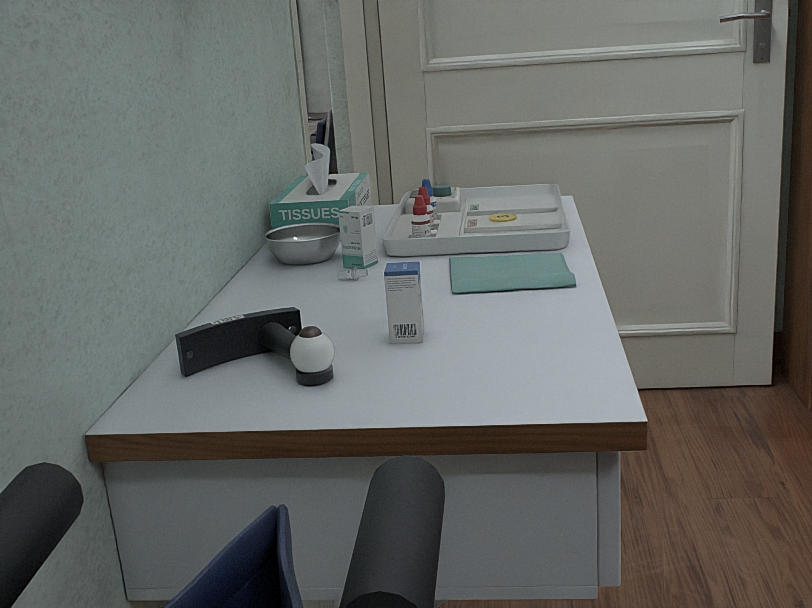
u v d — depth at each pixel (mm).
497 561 750
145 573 785
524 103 2498
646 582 1845
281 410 743
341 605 313
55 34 708
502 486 730
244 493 753
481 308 949
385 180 2637
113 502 767
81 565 718
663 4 2393
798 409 2526
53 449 682
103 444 728
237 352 857
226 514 760
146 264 868
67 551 696
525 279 1001
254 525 462
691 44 2413
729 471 2236
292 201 1256
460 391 754
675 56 2426
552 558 745
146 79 885
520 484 728
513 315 922
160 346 895
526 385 756
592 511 729
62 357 701
